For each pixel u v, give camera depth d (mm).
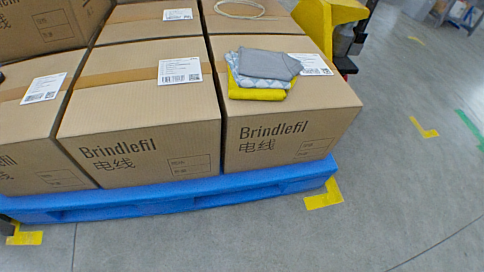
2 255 504
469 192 785
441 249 627
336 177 799
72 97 417
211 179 599
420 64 1499
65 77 457
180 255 599
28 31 452
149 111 406
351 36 829
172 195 563
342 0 742
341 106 459
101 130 370
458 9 2328
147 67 488
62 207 510
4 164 377
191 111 413
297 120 467
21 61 510
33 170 419
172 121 395
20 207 482
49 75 457
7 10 389
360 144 909
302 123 480
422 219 703
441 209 730
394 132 976
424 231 673
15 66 483
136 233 623
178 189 573
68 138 360
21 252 525
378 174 819
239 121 431
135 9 709
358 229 678
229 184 594
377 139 936
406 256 618
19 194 489
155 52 531
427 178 821
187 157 495
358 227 682
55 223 602
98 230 612
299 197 741
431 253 620
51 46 508
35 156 384
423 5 2132
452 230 672
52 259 534
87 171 459
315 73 523
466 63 1762
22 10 405
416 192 776
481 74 1675
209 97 440
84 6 510
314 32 763
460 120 1112
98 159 431
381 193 767
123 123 384
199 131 428
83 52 524
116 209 641
